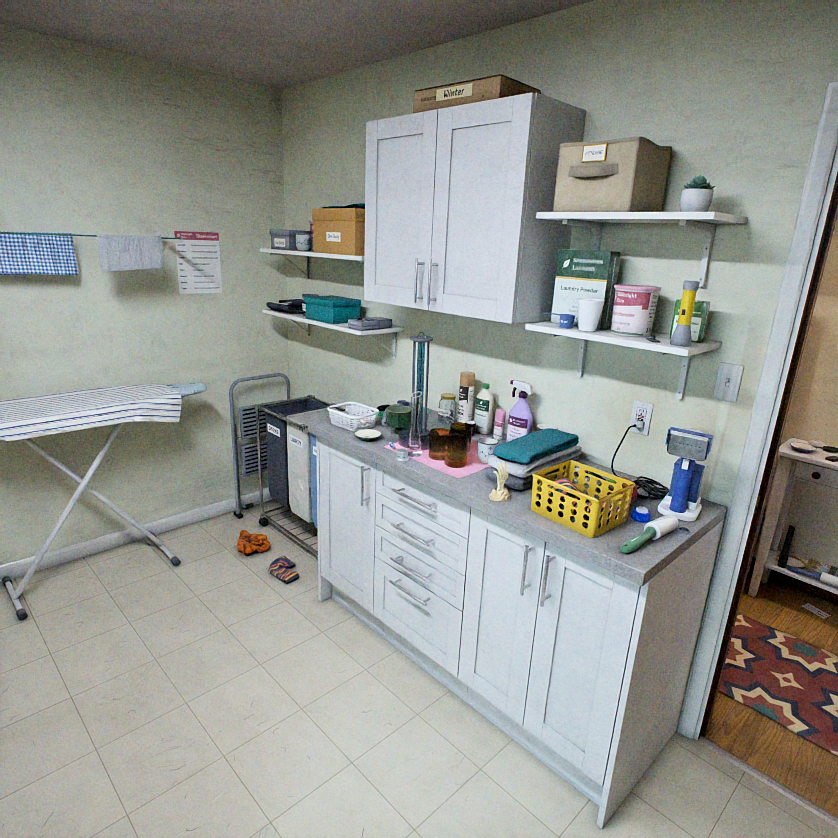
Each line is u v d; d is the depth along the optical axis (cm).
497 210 188.5
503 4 189.0
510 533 176.3
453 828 169.9
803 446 271.6
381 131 219.7
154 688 216.8
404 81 247.6
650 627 155.3
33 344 262.6
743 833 172.1
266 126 313.0
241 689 218.1
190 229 298.5
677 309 170.5
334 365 324.6
